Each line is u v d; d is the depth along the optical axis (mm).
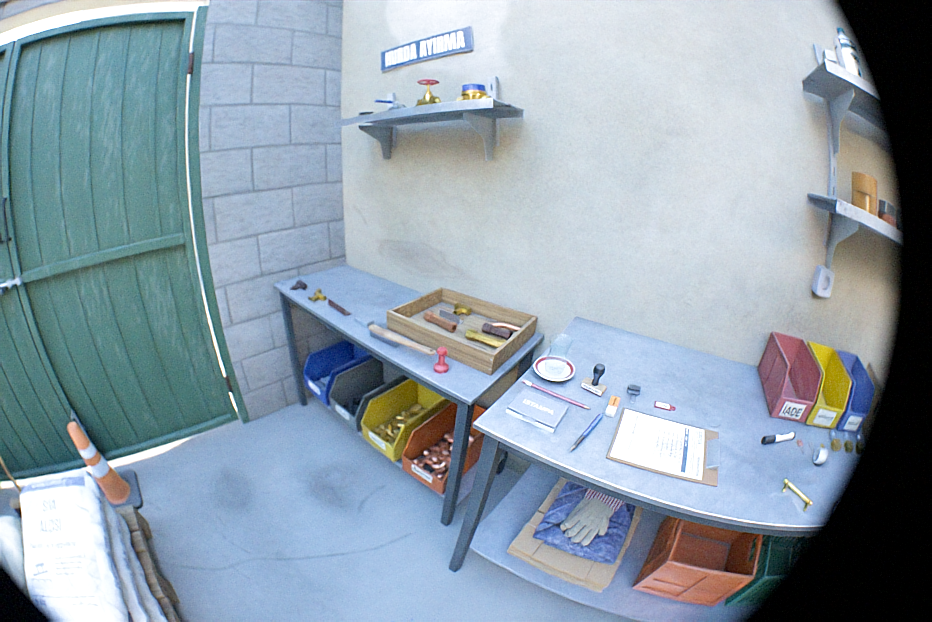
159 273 1179
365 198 1628
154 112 1018
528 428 533
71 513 334
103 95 826
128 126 953
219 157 1258
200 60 1073
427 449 1250
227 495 1055
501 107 918
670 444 389
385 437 1325
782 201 395
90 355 943
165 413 1234
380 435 1330
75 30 596
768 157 409
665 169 674
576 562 543
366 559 846
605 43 695
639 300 796
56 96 653
